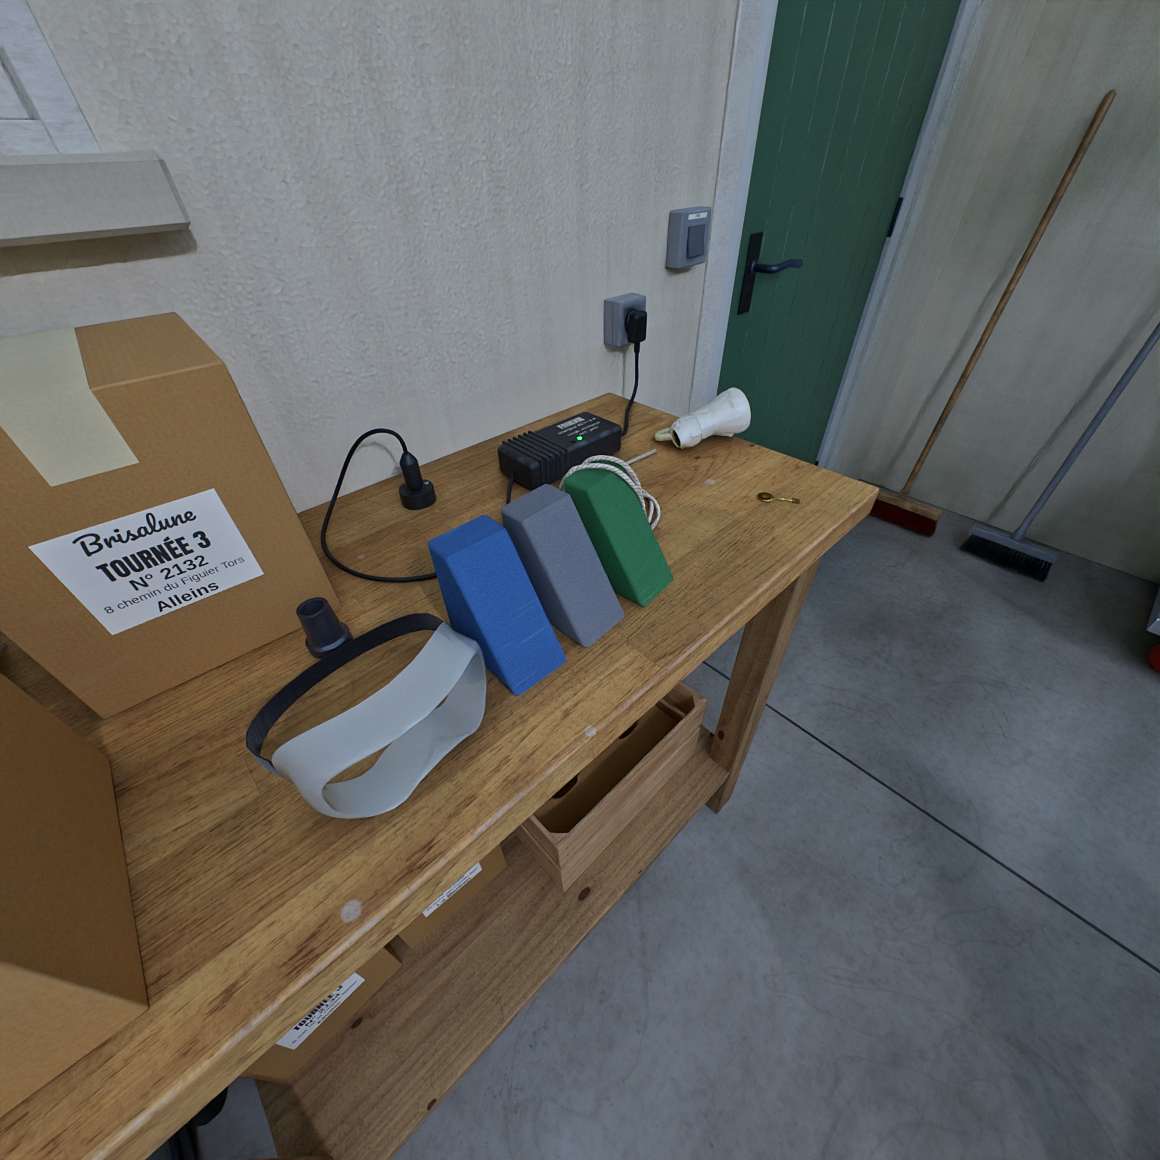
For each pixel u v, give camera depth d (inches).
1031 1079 33.78
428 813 13.63
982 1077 33.91
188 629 16.43
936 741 52.75
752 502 24.90
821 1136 32.10
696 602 19.60
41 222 14.53
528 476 25.41
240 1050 10.47
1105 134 55.71
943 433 80.34
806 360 57.52
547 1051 35.45
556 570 17.24
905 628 64.93
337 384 23.87
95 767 14.04
